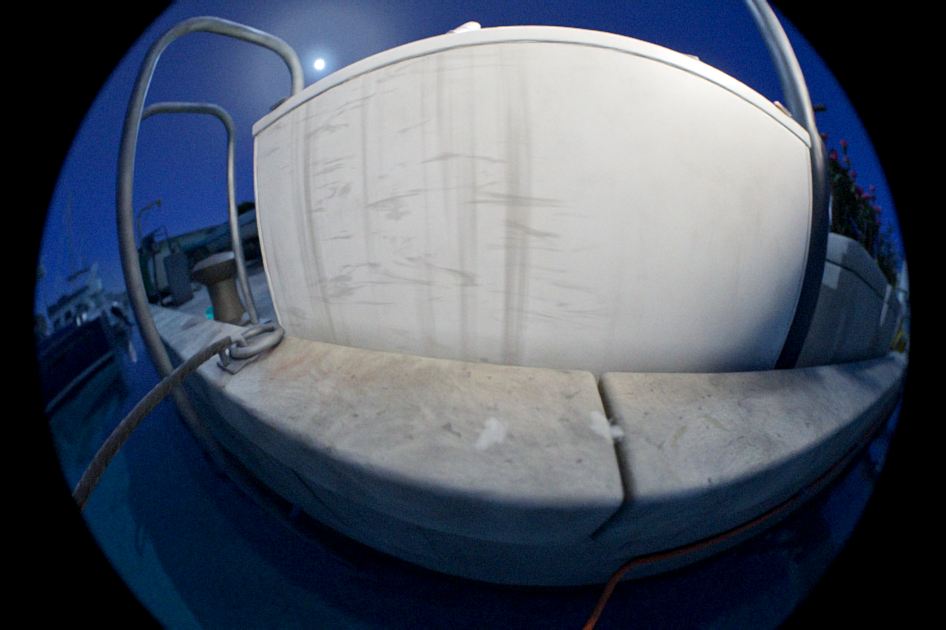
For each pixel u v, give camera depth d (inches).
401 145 9.77
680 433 6.18
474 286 12.01
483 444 7.08
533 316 11.97
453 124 8.95
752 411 5.69
